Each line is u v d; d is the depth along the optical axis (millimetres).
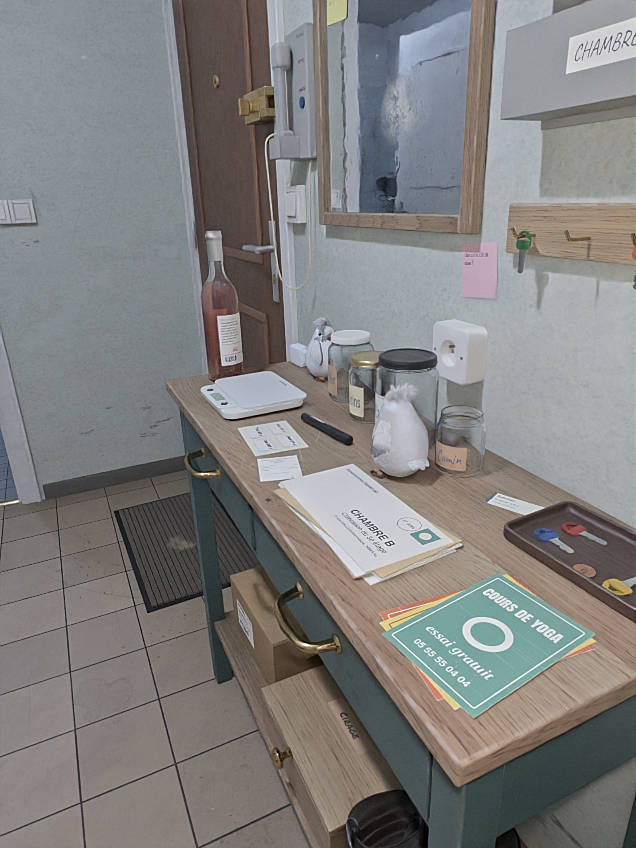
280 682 1119
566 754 497
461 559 597
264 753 1305
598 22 520
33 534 2207
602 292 643
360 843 750
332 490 726
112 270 2290
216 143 1805
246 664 1292
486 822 452
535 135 687
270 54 1295
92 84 2064
